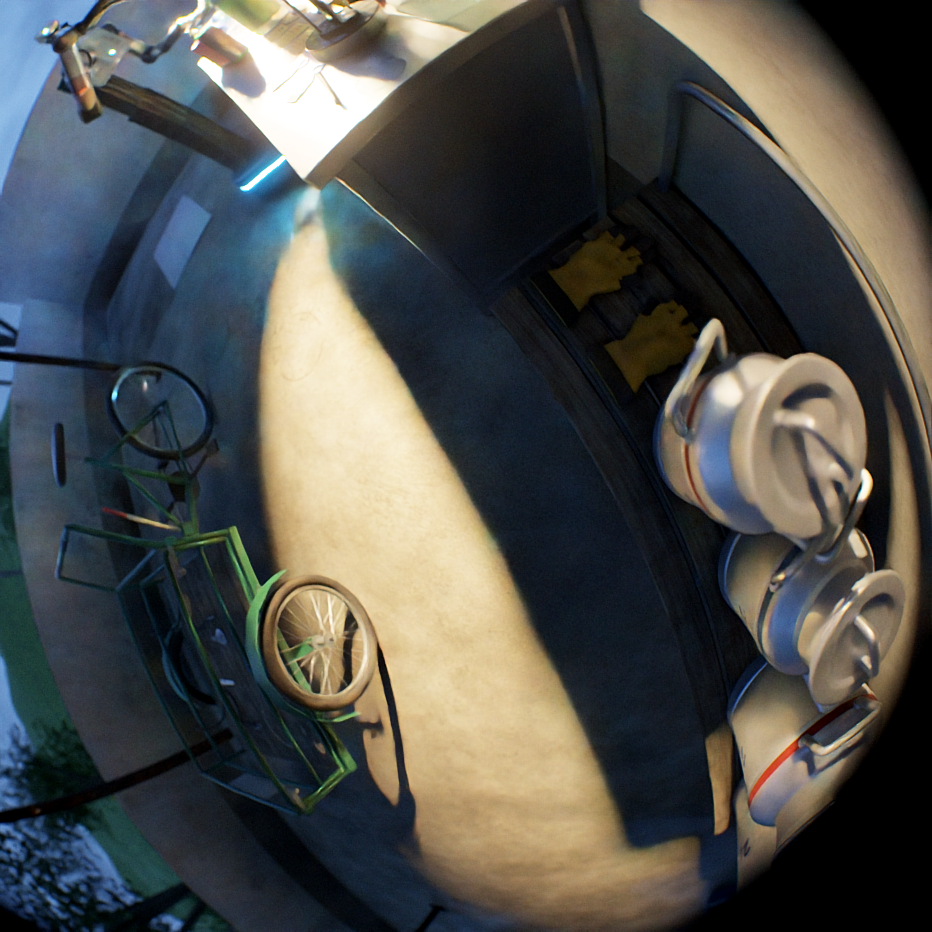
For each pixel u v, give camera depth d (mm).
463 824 972
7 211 1891
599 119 460
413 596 1240
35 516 2039
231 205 2069
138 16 1136
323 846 1501
